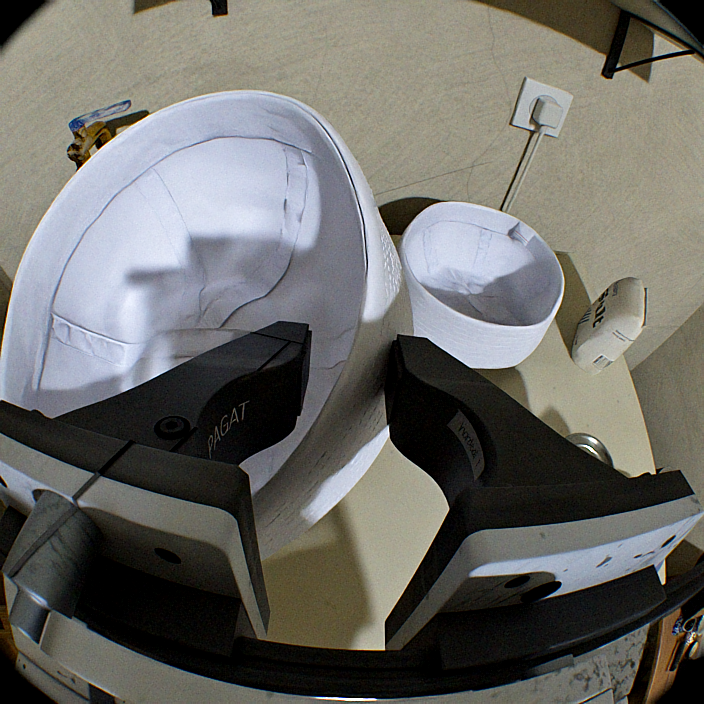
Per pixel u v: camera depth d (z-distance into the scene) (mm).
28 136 311
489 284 466
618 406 389
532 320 415
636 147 405
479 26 289
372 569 290
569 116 389
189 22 260
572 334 441
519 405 72
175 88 342
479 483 61
